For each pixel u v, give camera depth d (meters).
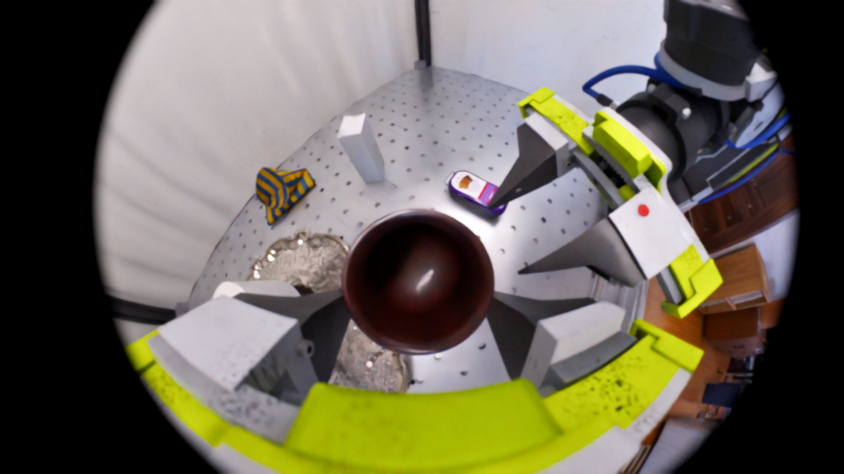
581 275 0.270
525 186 0.119
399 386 0.173
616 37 0.251
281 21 0.194
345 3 0.278
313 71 0.345
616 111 0.087
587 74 0.386
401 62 0.592
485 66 0.571
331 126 0.471
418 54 0.634
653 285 0.826
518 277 0.276
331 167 0.389
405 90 0.559
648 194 0.057
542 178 0.117
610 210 0.307
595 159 0.100
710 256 0.597
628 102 0.071
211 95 0.155
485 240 0.308
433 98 0.527
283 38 0.224
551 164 0.107
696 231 0.860
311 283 0.242
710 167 0.103
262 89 0.255
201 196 0.207
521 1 0.320
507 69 0.538
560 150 0.097
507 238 0.310
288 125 0.367
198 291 0.196
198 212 0.206
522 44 0.438
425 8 0.452
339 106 0.484
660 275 0.051
